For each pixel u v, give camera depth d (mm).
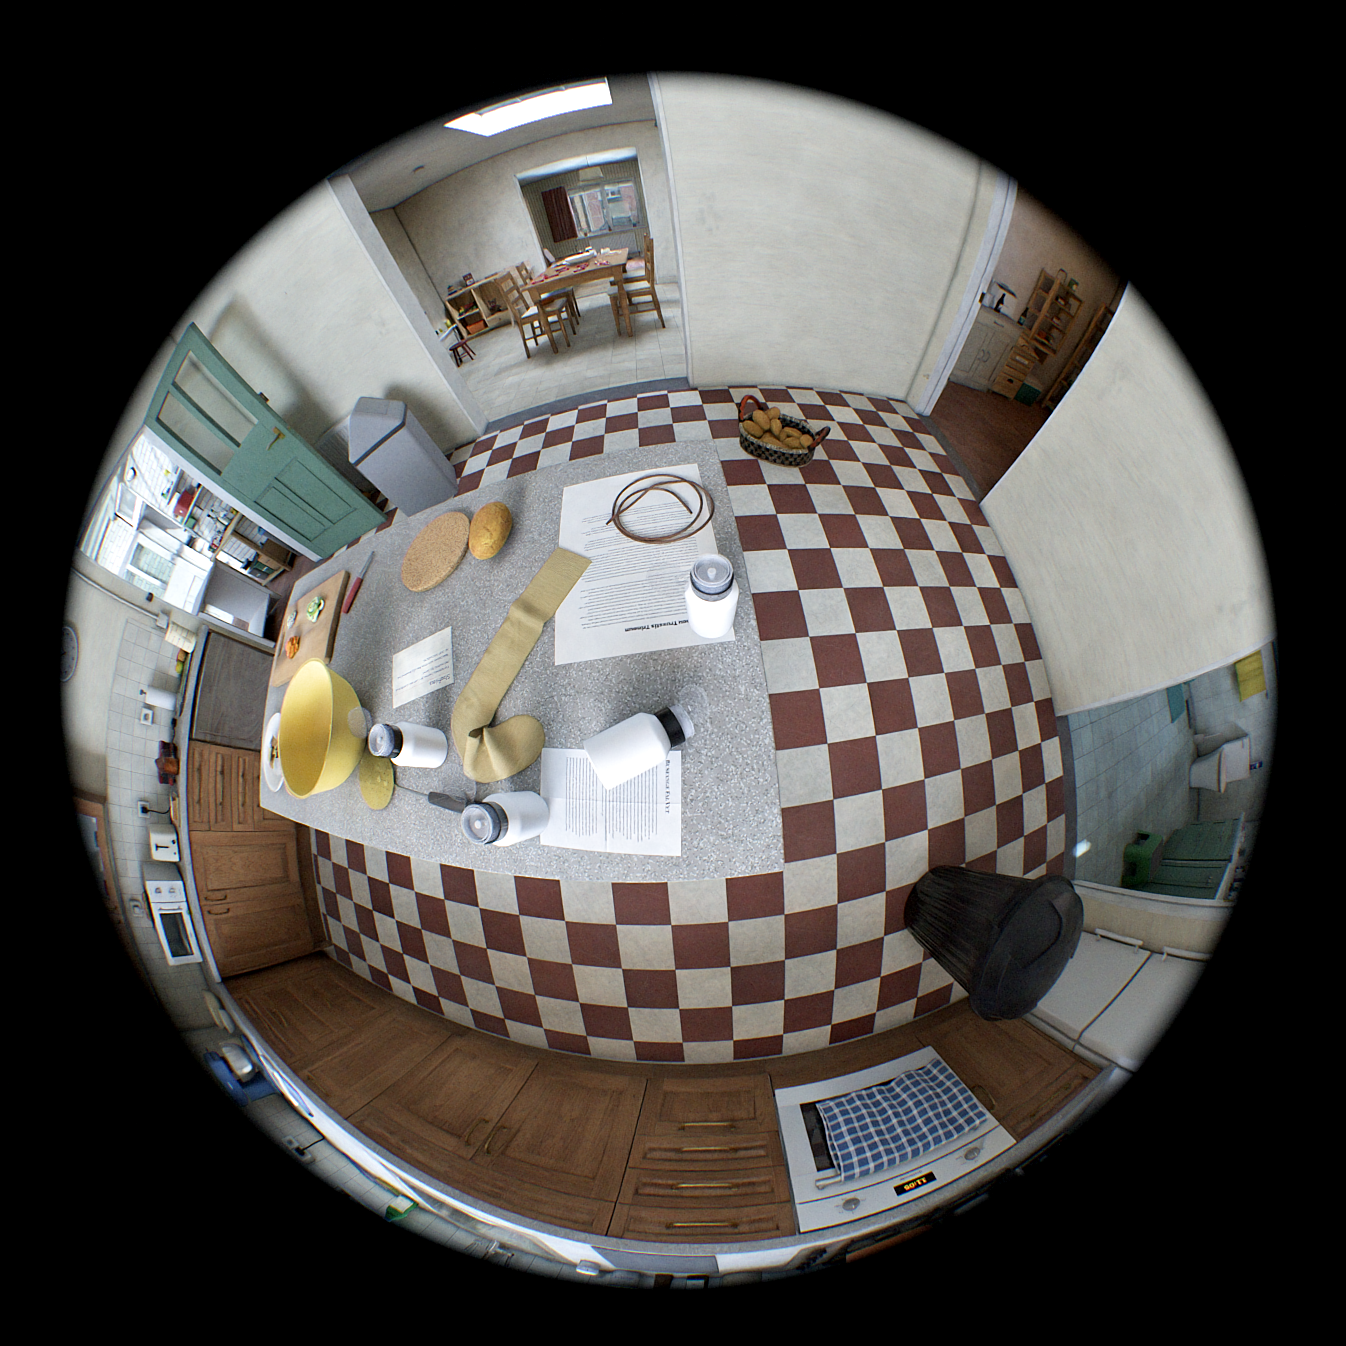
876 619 1202
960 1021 559
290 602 602
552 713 422
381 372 1045
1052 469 712
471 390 2150
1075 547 729
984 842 916
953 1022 574
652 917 1018
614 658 432
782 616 1244
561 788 397
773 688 1181
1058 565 856
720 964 944
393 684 464
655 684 418
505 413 1882
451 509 556
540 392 1906
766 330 1264
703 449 517
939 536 1271
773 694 1176
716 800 376
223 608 1321
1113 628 599
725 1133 408
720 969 938
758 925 973
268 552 1614
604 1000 932
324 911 1081
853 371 1452
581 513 502
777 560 1307
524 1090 556
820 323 1160
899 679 1134
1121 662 571
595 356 2003
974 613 1158
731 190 433
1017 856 861
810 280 895
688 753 393
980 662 1102
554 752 409
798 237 650
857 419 1525
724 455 1493
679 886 1041
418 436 1239
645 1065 803
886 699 1122
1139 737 791
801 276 882
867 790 1051
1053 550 865
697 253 810
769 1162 265
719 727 397
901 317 965
